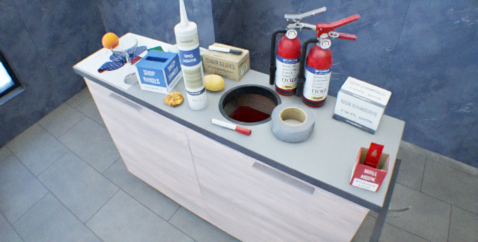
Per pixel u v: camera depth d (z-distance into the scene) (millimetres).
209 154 1019
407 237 1409
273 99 1019
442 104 1604
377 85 1791
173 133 1076
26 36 1923
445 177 1669
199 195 1318
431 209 1516
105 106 1316
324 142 831
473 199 1535
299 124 823
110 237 1484
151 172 1507
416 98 1684
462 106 1536
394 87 1729
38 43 2022
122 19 2279
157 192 1703
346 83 859
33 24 1938
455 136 1668
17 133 2094
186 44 791
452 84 1500
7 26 1782
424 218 1480
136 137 1320
